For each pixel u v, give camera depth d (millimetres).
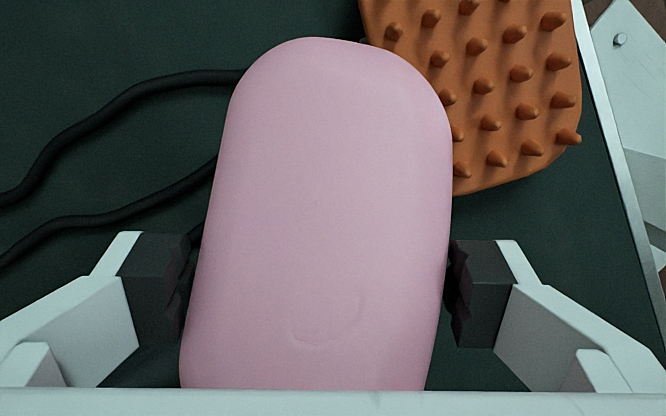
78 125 219
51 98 221
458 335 97
